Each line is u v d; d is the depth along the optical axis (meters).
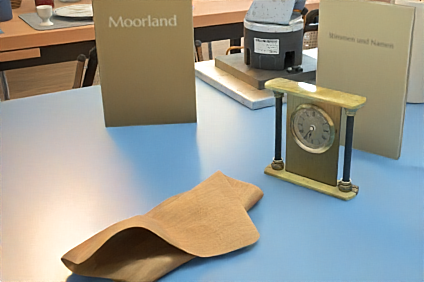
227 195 0.537
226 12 2.180
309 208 0.571
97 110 0.792
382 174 0.643
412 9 0.606
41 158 0.653
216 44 4.576
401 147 0.710
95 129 0.732
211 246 0.494
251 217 0.553
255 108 0.810
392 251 0.508
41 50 1.961
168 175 0.625
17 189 0.588
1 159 0.648
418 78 0.839
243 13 2.223
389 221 0.554
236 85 0.861
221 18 2.176
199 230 0.509
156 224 0.512
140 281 0.442
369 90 0.663
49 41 1.846
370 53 0.647
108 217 0.545
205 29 2.292
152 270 0.453
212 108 0.811
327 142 0.587
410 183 0.625
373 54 0.646
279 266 0.484
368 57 0.650
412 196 0.599
